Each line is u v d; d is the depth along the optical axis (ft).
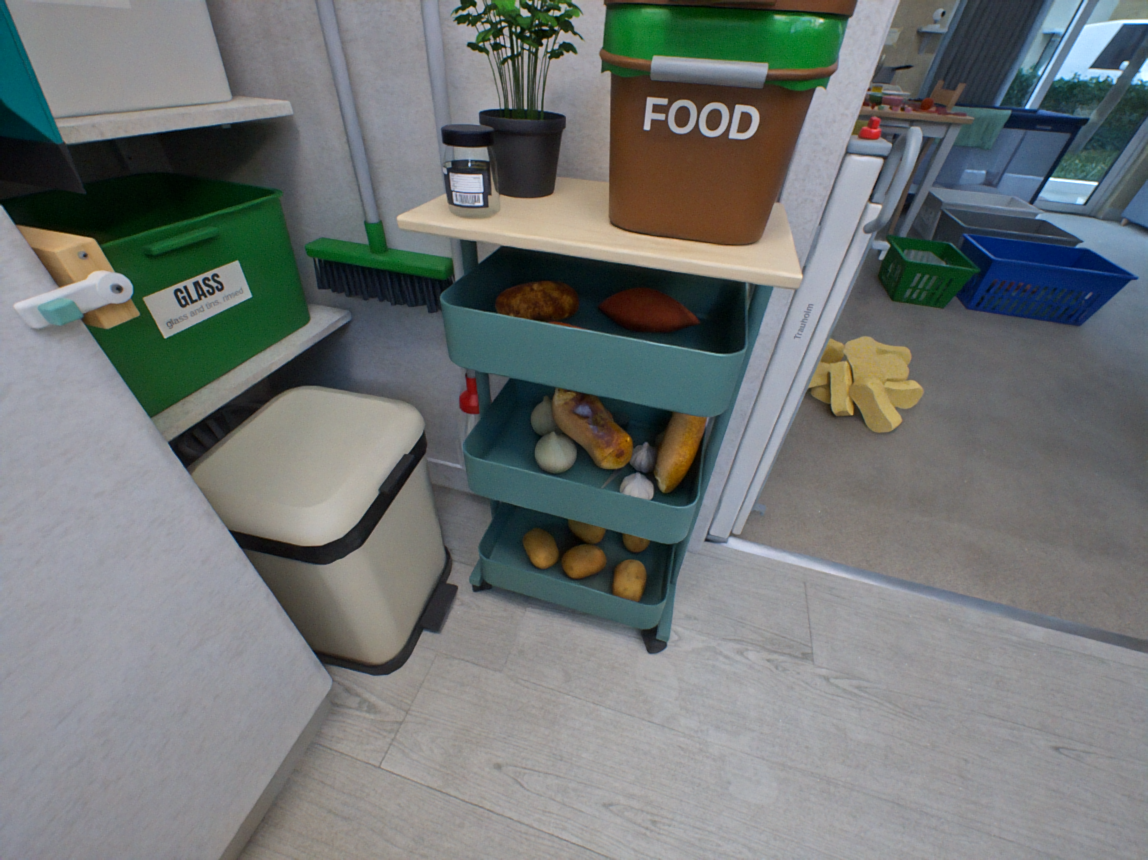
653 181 1.473
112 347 1.955
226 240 2.301
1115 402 5.721
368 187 2.433
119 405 1.187
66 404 1.082
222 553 1.573
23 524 1.052
